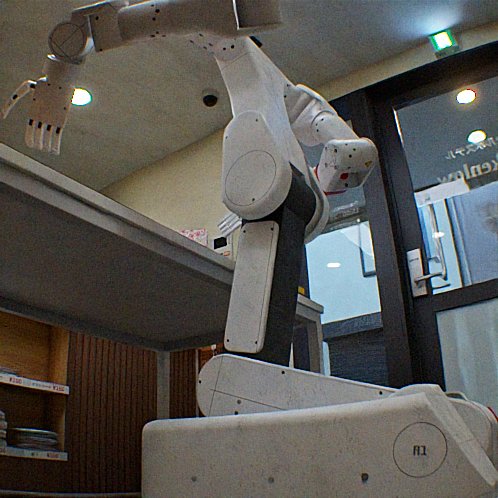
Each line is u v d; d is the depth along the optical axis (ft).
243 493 1.941
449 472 1.503
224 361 2.893
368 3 6.839
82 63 2.871
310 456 1.838
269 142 3.207
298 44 7.737
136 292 4.401
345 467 1.737
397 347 6.312
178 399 7.522
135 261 3.718
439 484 1.502
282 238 3.180
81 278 4.033
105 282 4.137
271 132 3.275
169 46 7.677
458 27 7.136
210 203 9.357
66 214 2.724
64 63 2.636
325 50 7.865
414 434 1.633
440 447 1.557
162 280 4.125
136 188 10.965
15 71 7.794
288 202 3.229
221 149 9.686
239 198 3.196
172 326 5.548
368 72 8.127
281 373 2.644
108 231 2.954
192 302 4.718
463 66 7.346
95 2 6.618
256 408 2.658
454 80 7.457
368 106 7.969
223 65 3.915
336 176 4.002
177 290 4.376
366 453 1.712
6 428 5.422
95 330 5.386
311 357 5.001
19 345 5.987
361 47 7.774
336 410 1.865
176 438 2.251
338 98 8.314
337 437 1.804
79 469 5.572
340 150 3.870
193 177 9.905
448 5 6.697
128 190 11.131
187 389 7.766
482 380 5.862
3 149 2.358
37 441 5.299
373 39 7.583
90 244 3.401
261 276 3.108
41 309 4.832
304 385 2.539
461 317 6.335
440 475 1.515
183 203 9.822
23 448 5.140
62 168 10.901
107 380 6.436
